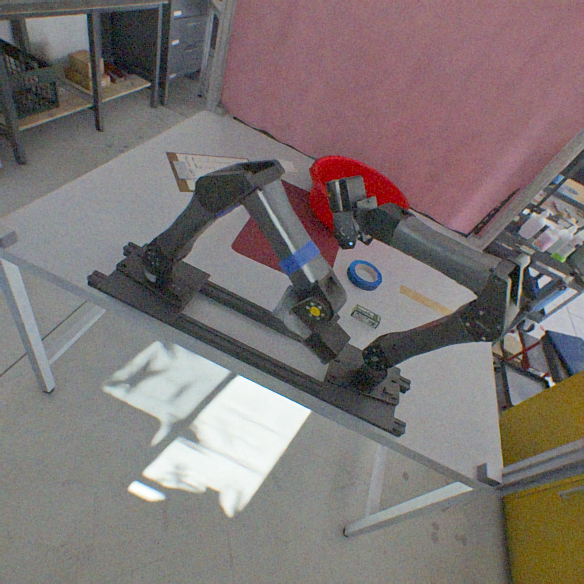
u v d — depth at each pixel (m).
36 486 1.235
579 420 1.575
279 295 1.029
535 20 1.151
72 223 0.940
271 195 0.547
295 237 0.567
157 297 0.842
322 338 0.617
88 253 0.898
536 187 1.406
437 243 0.606
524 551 1.524
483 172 1.464
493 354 2.440
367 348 0.798
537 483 0.790
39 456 1.289
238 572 1.271
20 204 1.966
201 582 1.220
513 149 1.382
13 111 1.947
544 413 1.764
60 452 1.317
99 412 1.444
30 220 0.902
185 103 3.337
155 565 1.208
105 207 1.016
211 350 0.843
